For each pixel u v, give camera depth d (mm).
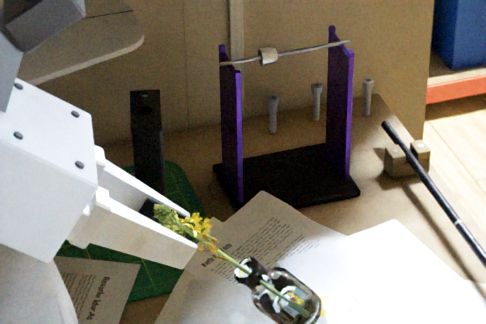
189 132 1485
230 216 1353
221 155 1446
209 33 1440
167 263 791
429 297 1241
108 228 762
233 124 1311
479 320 1213
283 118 1506
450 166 2787
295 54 1493
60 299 929
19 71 1223
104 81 1433
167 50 1436
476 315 1219
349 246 1307
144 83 1451
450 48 2906
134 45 1262
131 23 1295
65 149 746
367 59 1529
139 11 1397
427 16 1521
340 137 1369
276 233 1325
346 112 1334
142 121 1226
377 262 1284
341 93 1338
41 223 736
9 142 710
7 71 725
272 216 1342
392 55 1537
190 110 1492
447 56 2931
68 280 1267
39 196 727
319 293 1245
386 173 1412
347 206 1364
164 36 1424
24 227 735
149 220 780
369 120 1499
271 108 1460
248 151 1451
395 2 1495
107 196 760
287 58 1493
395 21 1510
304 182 1387
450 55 2913
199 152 1451
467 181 2740
